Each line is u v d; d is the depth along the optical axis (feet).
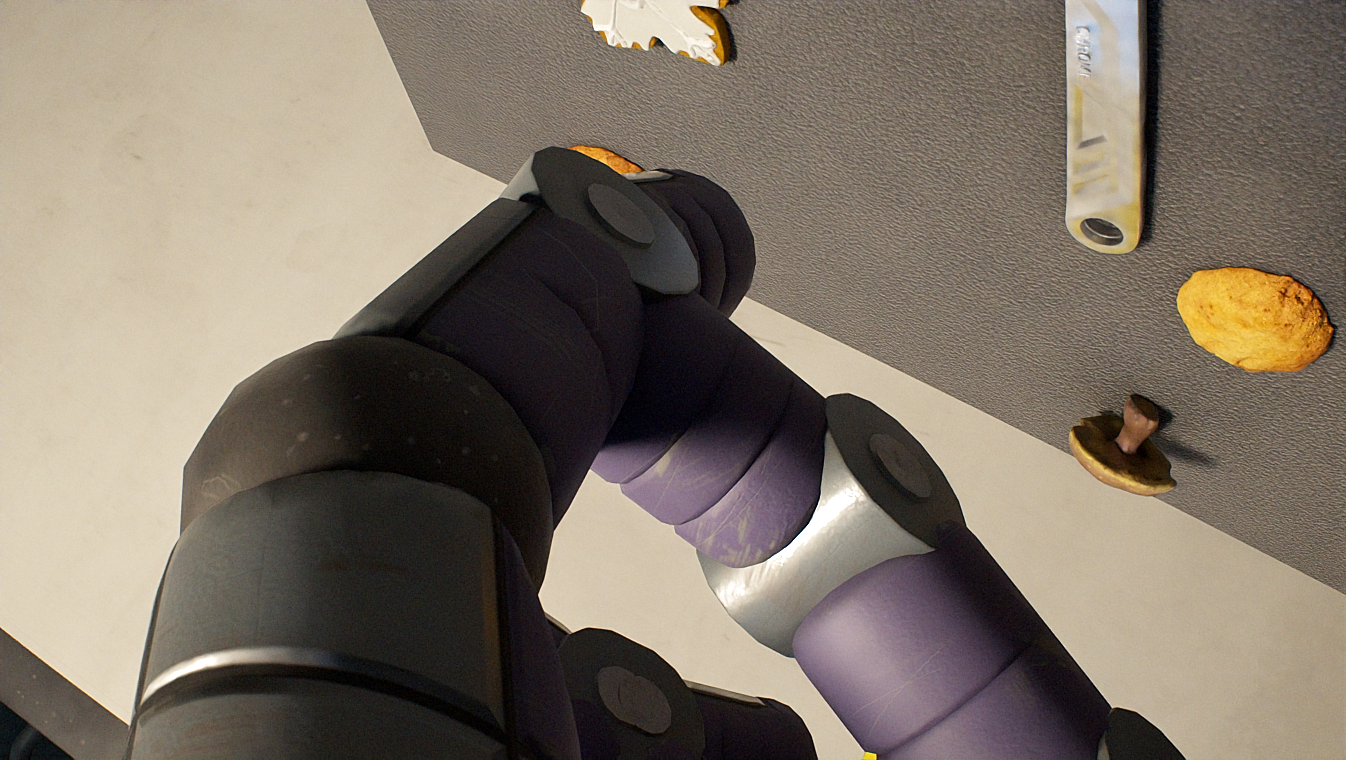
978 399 1.827
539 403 0.222
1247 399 1.359
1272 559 1.934
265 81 2.346
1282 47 0.827
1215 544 1.949
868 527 0.303
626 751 0.375
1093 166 1.076
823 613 0.311
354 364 0.191
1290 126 0.901
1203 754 1.824
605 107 1.560
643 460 0.302
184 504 0.189
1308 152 0.915
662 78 1.407
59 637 1.950
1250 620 1.899
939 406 2.054
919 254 1.486
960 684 0.293
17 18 2.453
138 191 2.266
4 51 2.420
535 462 0.207
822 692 0.325
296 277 2.182
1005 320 1.527
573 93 1.569
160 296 2.180
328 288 2.171
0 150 2.322
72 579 1.987
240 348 2.135
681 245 0.331
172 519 2.023
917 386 2.068
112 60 2.389
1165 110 0.976
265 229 2.221
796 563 0.314
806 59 1.210
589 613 1.947
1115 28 0.874
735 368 0.306
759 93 1.325
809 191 1.485
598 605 1.952
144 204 2.254
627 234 0.306
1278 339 1.121
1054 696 0.293
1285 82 0.859
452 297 0.229
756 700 0.459
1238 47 0.855
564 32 1.420
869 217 1.465
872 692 0.303
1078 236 1.195
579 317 0.257
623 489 0.324
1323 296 1.084
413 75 1.787
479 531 0.174
